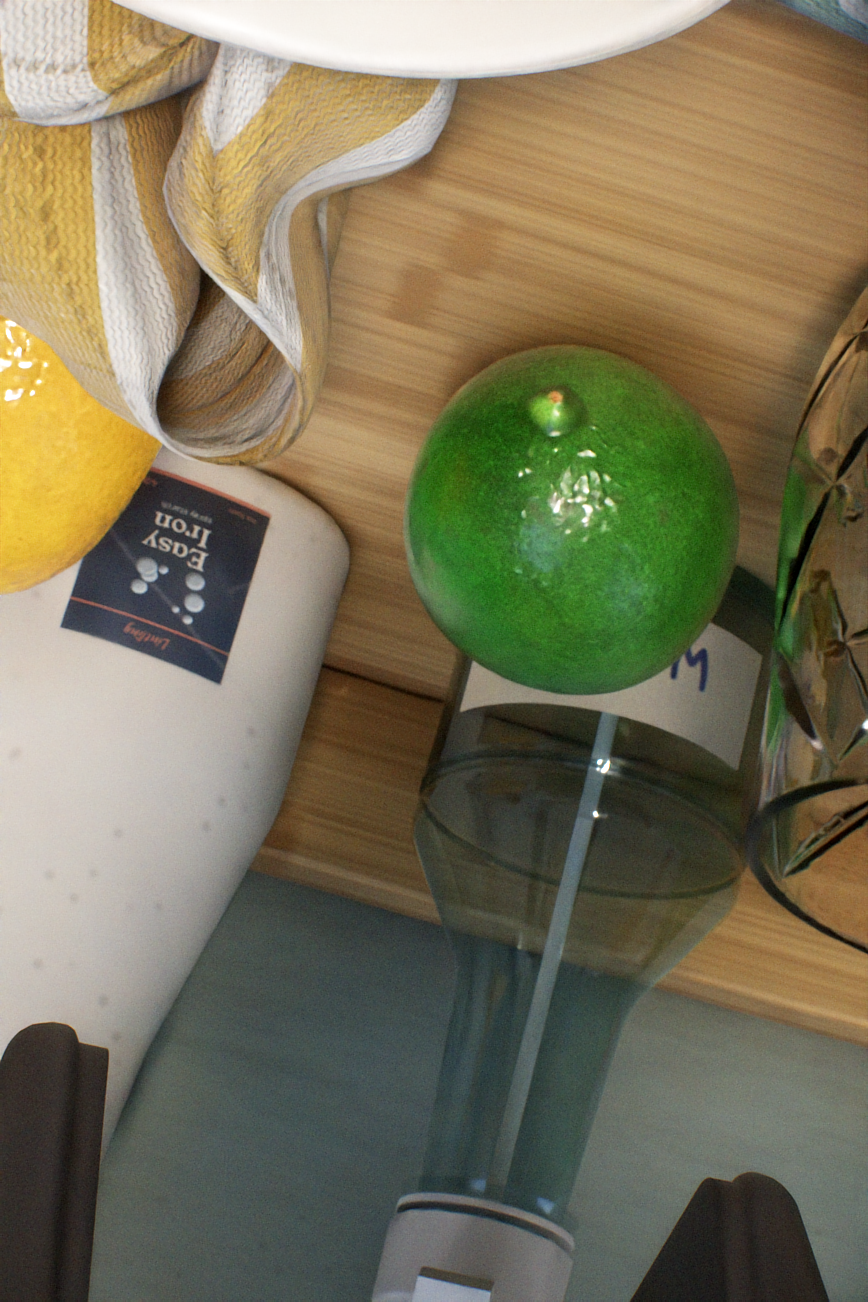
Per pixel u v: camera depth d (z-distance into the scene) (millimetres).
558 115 453
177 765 550
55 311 405
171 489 566
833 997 642
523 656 494
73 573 556
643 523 479
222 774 554
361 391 542
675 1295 104
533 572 481
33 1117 95
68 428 478
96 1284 608
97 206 398
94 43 377
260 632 565
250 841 561
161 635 555
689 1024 653
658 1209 636
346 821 638
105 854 541
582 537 478
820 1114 651
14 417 475
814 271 474
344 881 635
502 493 479
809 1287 100
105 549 559
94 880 540
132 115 398
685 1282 103
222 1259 615
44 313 407
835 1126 650
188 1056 630
